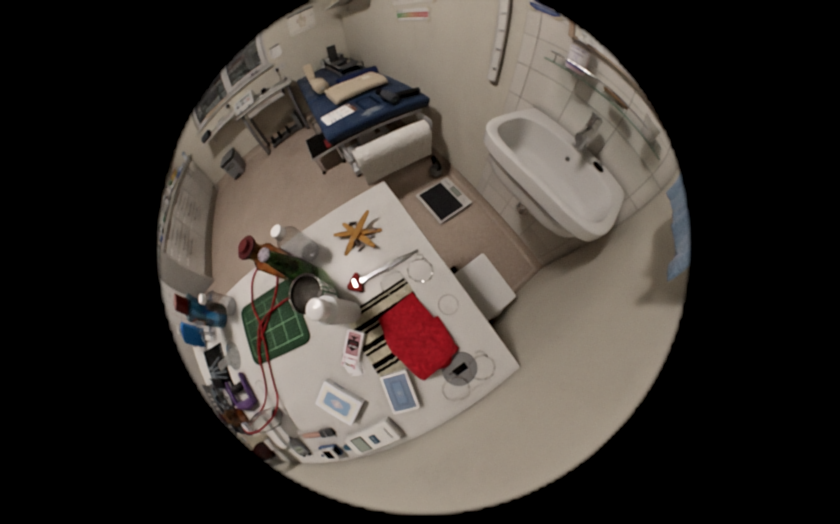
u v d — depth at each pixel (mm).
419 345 331
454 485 101
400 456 220
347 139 918
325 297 271
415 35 708
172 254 519
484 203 1309
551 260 975
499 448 147
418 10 501
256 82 1031
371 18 758
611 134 346
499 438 168
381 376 314
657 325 90
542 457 85
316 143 1379
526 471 75
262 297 381
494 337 353
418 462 186
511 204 1053
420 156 1150
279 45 796
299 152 1669
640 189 334
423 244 434
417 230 447
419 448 231
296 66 1246
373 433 256
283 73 1209
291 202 1409
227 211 1435
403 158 1076
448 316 373
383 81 966
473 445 181
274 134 1810
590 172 439
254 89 1091
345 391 303
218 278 1141
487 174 1091
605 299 275
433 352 325
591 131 354
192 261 846
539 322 459
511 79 551
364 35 1021
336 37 1189
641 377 62
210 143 1073
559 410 146
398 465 189
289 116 1767
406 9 529
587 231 348
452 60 701
